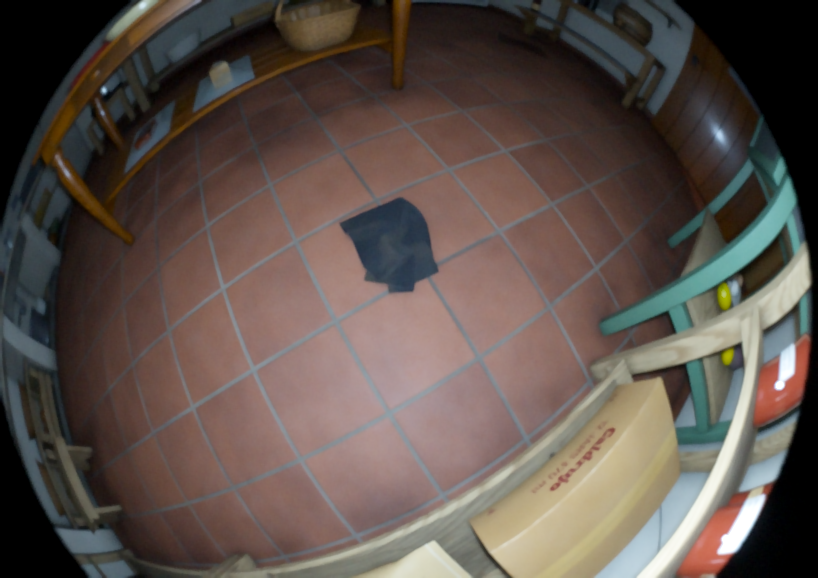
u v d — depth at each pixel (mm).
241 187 675
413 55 887
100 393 492
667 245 704
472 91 816
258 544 449
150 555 321
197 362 556
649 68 517
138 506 403
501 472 403
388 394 563
